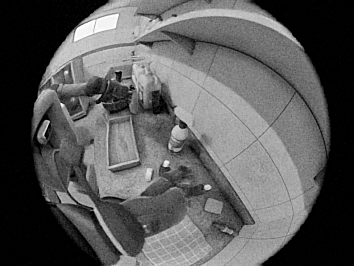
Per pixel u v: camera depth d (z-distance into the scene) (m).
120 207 0.057
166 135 0.529
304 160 0.075
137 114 0.578
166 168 0.299
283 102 0.124
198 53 0.295
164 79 0.605
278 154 0.164
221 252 0.151
